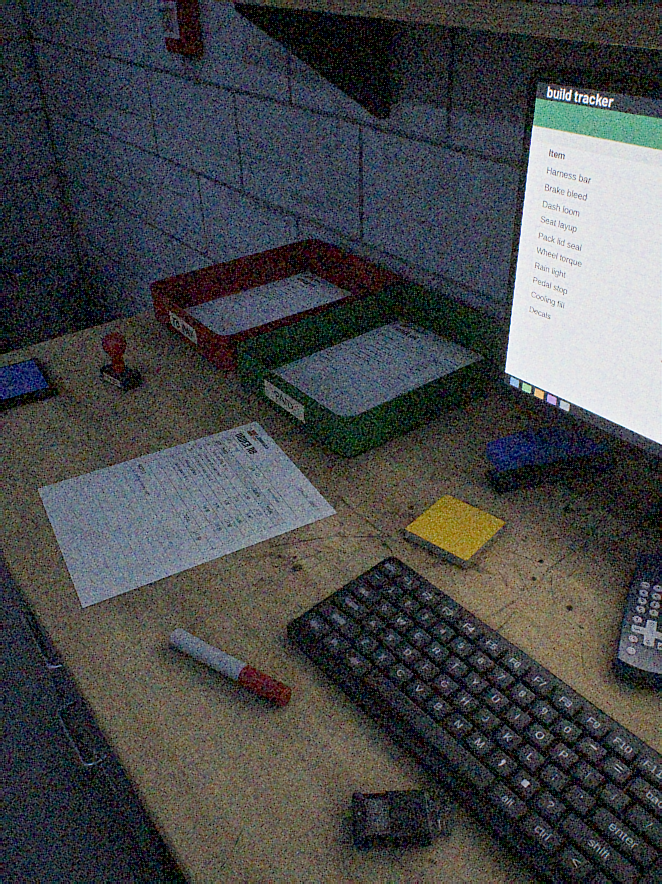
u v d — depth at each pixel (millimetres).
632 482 876
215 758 607
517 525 822
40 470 934
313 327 1132
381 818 552
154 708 647
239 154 1595
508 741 586
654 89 577
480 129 1055
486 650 656
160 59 1718
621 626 677
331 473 909
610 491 864
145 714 643
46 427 1013
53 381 1113
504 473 881
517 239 727
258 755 608
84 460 948
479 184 1092
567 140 647
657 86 576
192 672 677
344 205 1364
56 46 2185
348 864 536
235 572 778
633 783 553
